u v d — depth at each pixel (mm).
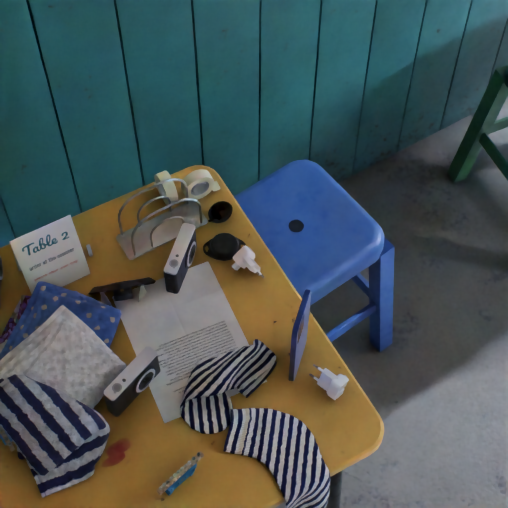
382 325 2185
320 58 2104
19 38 1593
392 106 2426
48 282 1522
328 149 2407
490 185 2563
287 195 1982
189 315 1515
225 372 1430
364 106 2352
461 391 2233
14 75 1647
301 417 1421
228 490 1359
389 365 2269
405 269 2416
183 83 1910
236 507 1346
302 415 1423
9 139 1754
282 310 1521
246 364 1459
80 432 1356
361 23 2093
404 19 2172
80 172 1935
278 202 1972
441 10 2229
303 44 2033
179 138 2034
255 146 2216
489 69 2565
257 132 2179
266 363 1457
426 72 2396
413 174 2582
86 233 1600
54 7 1586
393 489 2103
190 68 1888
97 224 1610
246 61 1969
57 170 1892
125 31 1716
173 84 1895
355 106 2329
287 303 1528
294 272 1878
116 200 1637
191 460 1351
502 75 2219
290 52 2028
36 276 1502
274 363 1465
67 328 1438
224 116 2065
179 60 1853
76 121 1818
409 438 2169
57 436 1357
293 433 1403
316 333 1498
